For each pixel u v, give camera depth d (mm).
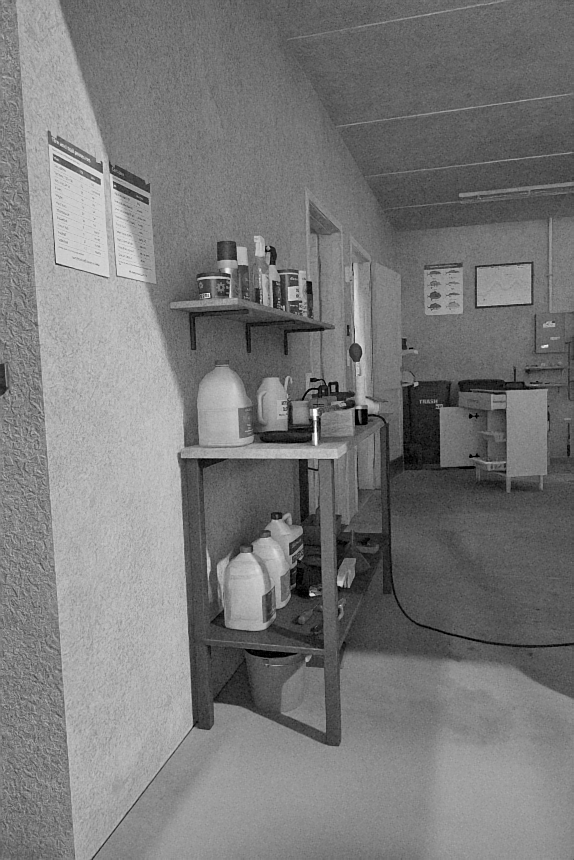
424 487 6033
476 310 7726
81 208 1503
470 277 7707
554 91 3932
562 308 7469
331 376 4594
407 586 3337
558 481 6106
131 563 1716
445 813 1639
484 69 3606
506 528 4438
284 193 3162
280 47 3112
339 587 2462
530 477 6368
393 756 1886
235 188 2499
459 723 2047
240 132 2558
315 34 3159
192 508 1994
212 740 1999
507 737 1962
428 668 2426
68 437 1451
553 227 7410
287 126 3222
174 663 1959
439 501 5391
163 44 1916
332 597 1900
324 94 3863
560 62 3553
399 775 1796
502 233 7563
